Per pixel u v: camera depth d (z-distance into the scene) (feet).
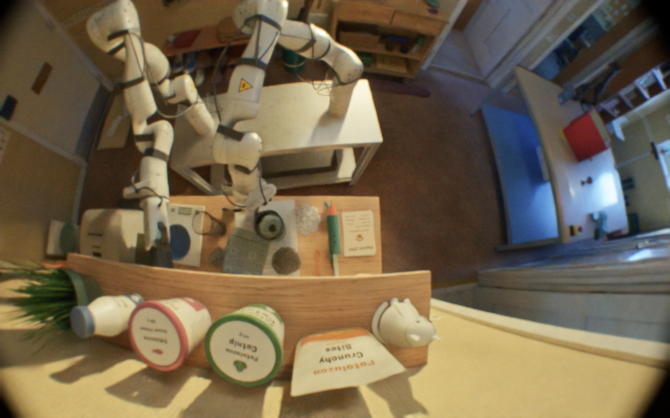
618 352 0.400
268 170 4.589
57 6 2.070
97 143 5.166
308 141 3.272
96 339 0.868
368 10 3.842
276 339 0.713
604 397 0.278
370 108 3.480
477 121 6.375
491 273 4.795
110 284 0.967
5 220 2.085
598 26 5.618
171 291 1.014
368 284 1.115
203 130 3.057
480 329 1.411
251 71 1.349
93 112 4.936
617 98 4.241
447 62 6.846
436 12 3.757
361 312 1.084
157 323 0.675
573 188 3.443
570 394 0.392
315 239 2.671
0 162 1.891
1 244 1.932
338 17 4.078
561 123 3.837
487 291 4.683
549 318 2.763
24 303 0.452
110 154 5.145
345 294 1.097
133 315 0.664
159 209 1.423
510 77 4.338
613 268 1.736
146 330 0.661
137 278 1.002
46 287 0.547
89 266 0.965
